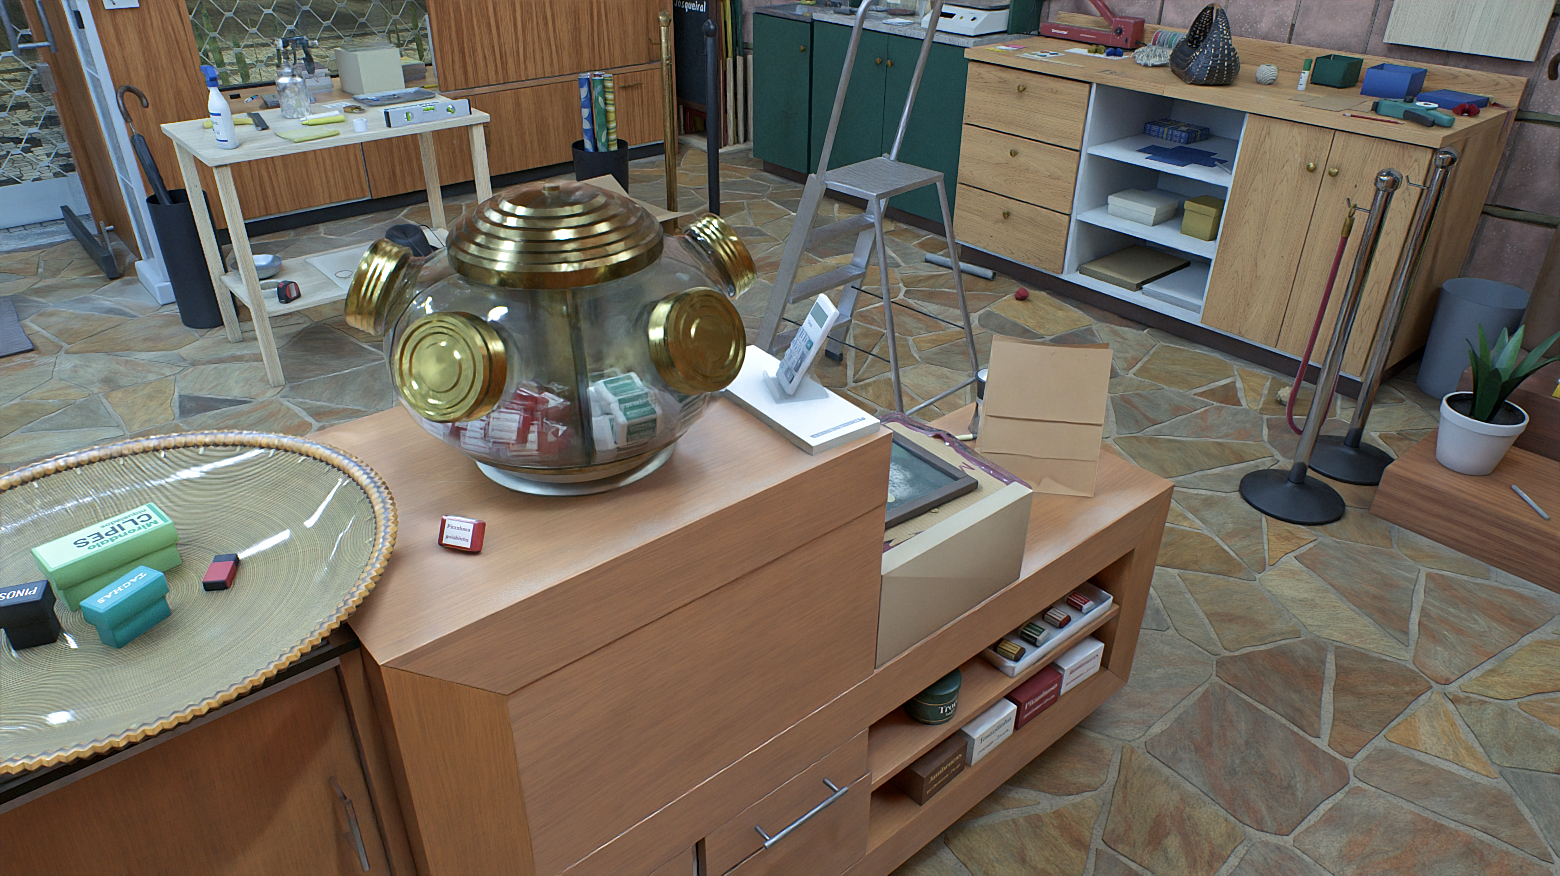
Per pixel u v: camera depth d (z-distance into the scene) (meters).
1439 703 2.281
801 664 1.355
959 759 1.818
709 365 1.031
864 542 1.341
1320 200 3.327
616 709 1.150
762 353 1.440
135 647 0.903
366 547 0.980
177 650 0.896
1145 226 3.953
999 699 1.903
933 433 1.895
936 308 4.165
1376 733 2.203
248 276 3.327
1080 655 2.007
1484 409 2.767
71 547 0.943
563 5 5.327
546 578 1.024
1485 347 2.764
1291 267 3.468
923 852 1.935
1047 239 4.182
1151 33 4.180
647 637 1.137
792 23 5.206
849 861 1.661
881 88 4.826
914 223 5.024
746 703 1.308
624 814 1.233
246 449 1.128
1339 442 3.184
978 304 4.205
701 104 6.115
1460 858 1.934
